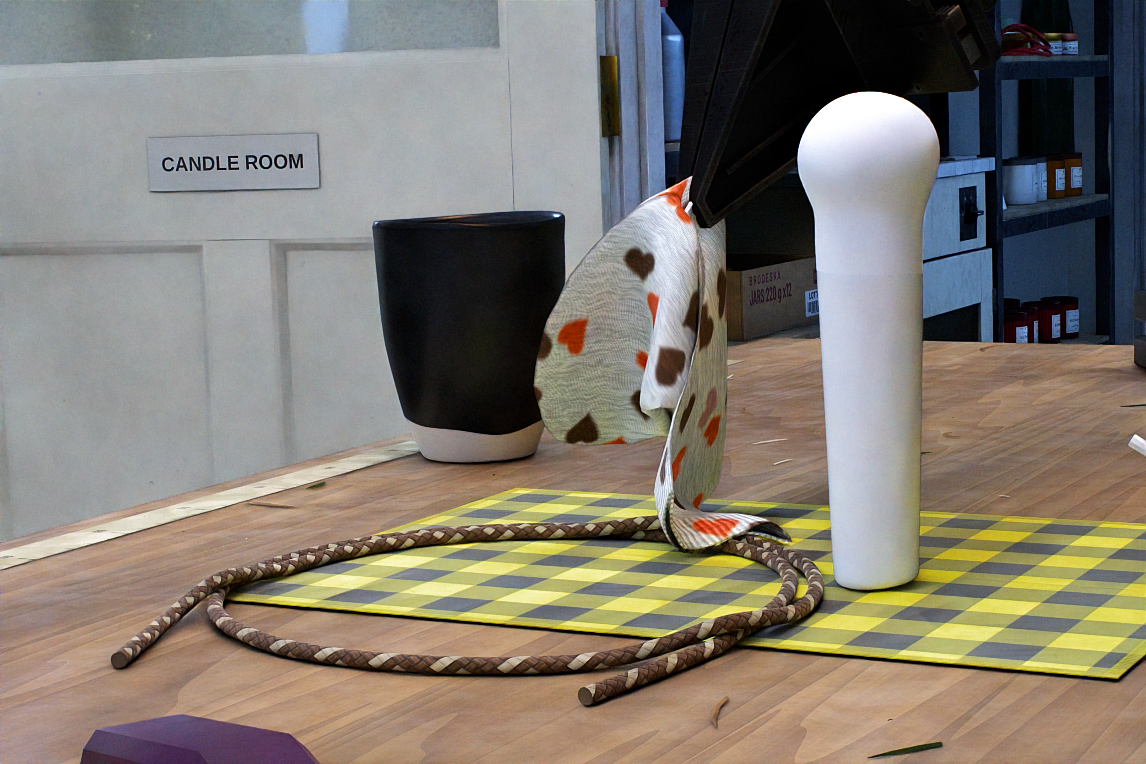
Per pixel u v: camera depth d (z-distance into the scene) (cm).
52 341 317.4
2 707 61.3
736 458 98.4
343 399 306.7
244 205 305.7
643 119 303.2
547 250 98.3
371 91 298.9
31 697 62.3
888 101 69.2
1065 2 629.8
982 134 459.3
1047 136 618.4
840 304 69.7
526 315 97.6
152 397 314.3
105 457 317.3
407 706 60.0
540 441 105.1
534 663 62.6
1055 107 619.2
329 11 318.3
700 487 83.7
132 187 309.8
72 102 310.7
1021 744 54.7
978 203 450.2
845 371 70.0
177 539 84.3
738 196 79.3
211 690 62.3
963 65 79.0
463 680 62.5
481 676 62.8
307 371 307.6
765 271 376.1
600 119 291.7
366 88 299.1
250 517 88.3
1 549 83.5
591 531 80.5
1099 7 526.3
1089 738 55.0
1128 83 639.6
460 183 297.2
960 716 57.3
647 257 79.0
